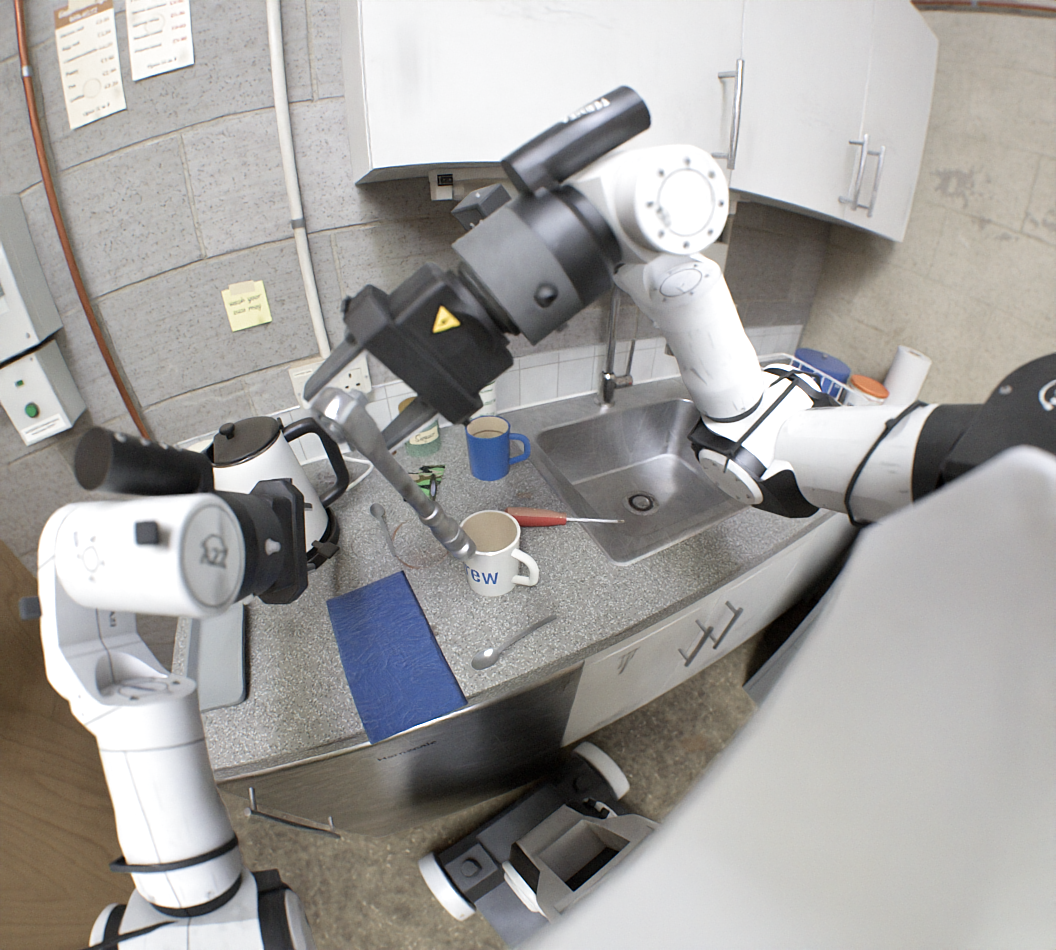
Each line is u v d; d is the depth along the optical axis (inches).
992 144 17.88
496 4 10.39
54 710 20.95
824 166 21.19
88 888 14.12
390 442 11.88
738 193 23.78
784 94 16.67
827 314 46.36
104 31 8.22
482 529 22.91
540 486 29.58
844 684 2.40
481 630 20.68
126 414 22.78
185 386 24.20
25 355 15.29
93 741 24.12
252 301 23.26
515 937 24.55
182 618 19.99
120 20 8.34
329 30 14.64
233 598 7.58
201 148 15.98
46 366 16.24
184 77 12.72
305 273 23.32
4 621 18.68
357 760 18.25
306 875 31.30
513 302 8.77
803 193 22.15
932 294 31.73
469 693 17.97
